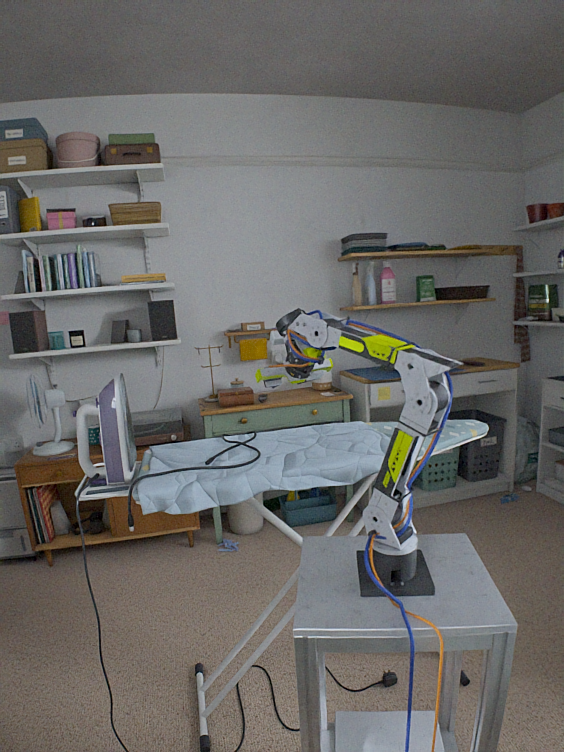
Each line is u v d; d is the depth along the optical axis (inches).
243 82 92.07
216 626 70.10
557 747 42.19
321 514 102.33
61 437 101.21
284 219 104.11
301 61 84.68
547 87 95.61
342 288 109.74
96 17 63.86
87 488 45.18
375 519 33.59
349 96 101.94
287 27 72.47
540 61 83.42
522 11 65.90
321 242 106.82
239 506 97.74
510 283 119.61
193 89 93.30
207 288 102.92
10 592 80.54
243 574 84.41
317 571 35.84
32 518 87.43
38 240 89.02
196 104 95.83
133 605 76.40
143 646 65.97
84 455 45.63
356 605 31.23
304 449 50.00
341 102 102.39
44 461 84.45
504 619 28.01
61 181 88.55
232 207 101.21
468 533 92.53
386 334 33.19
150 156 86.84
